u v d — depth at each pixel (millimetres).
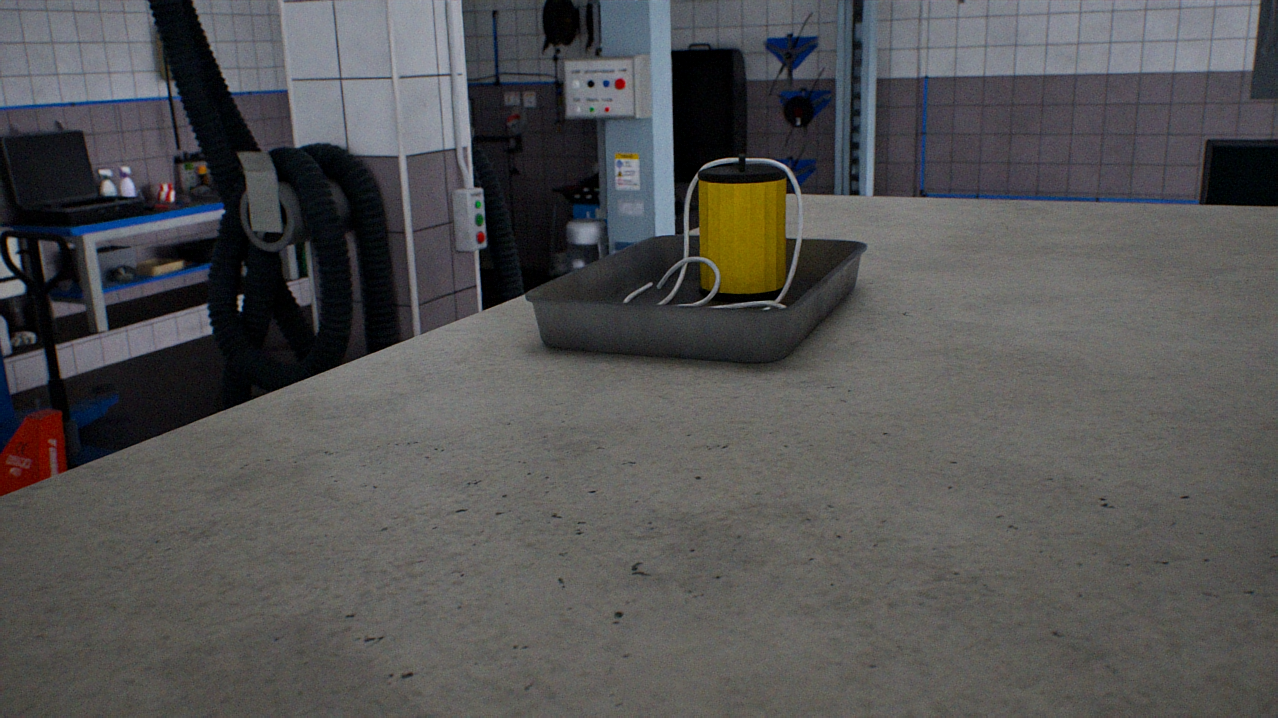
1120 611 476
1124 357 850
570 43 9077
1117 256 1238
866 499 600
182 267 7878
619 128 4206
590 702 421
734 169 1069
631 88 4009
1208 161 3582
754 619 478
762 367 853
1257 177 3533
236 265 3033
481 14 9538
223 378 3137
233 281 3038
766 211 1037
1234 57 7257
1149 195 7670
